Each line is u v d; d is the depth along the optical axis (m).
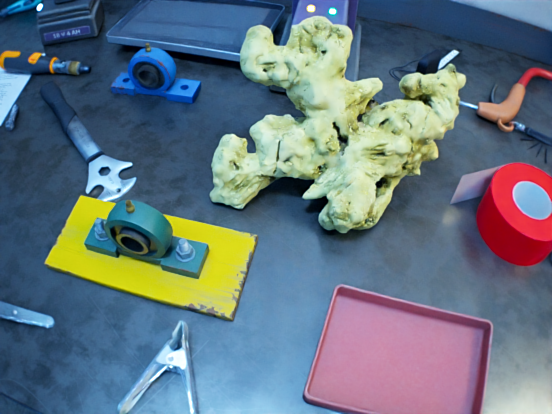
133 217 0.427
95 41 0.757
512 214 0.463
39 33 0.732
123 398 0.373
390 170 0.495
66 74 0.699
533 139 0.611
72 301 0.457
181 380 0.411
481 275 0.478
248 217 0.527
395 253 0.498
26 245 0.498
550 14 0.674
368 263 0.490
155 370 0.411
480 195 0.546
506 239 0.470
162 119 0.626
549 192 0.483
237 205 0.524
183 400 0.398
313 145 0.494
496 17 0.714
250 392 0.405
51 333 0.433
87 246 0.479
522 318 0.443
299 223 0.522
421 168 0.574
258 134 0.504
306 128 0.488
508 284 0.470
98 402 0.392
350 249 0.501
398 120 0.478
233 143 0.505
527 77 0.680
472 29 0.750
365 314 0.451
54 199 0.540
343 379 0.410
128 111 0.637
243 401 0.400
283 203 0.539
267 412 0.393
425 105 0.486
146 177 0.562
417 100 0.496
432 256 0.495
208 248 0.483
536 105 0.667
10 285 0.464
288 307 0.460
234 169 0.509
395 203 0.540
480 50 0.756
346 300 0.461
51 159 0.582
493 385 0.399
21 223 0.517
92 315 0.448
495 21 0.721
